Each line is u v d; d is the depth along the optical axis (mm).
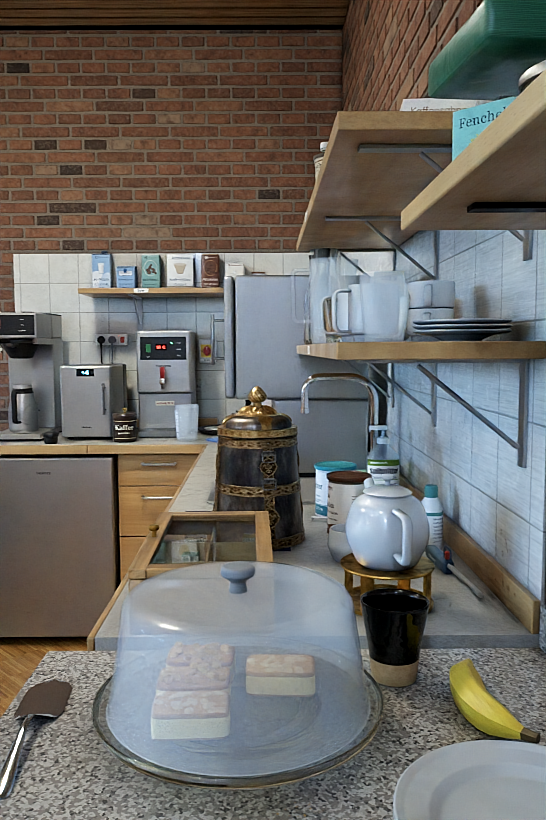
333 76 3554
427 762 557
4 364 3670
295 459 1495
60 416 3485
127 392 3680
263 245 3624
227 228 3616
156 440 3192
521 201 704
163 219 3612
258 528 1240
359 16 2914
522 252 1076
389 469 1878
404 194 1359
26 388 3230
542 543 1005
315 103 3566
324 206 1470
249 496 1437
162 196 3601
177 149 3585
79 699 834
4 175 3592
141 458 3090
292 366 2224
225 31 3533
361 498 1115
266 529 1233
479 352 981
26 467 3066
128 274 3550
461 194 671
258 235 3620
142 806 638
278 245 3624
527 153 530
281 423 1467
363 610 868
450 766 554
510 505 1135
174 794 655
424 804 509
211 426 3556
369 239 1921
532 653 953
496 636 1016
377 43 2484
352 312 1125
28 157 3582
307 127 3575
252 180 3597
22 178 3594
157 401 3419
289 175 3598
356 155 1082
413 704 818
